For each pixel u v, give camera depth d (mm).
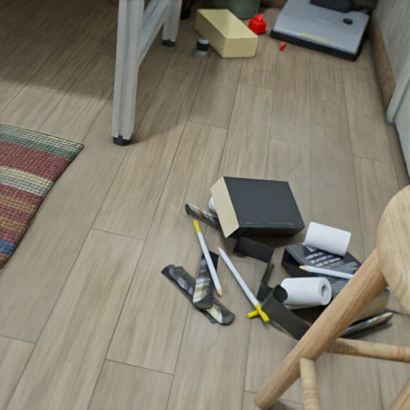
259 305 950
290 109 1565
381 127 1562
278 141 1421
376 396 869
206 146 1353
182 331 911
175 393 821
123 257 1021
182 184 1220
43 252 1002
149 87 1543
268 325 948
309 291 925
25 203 1082
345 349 697
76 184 1166
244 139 1404
